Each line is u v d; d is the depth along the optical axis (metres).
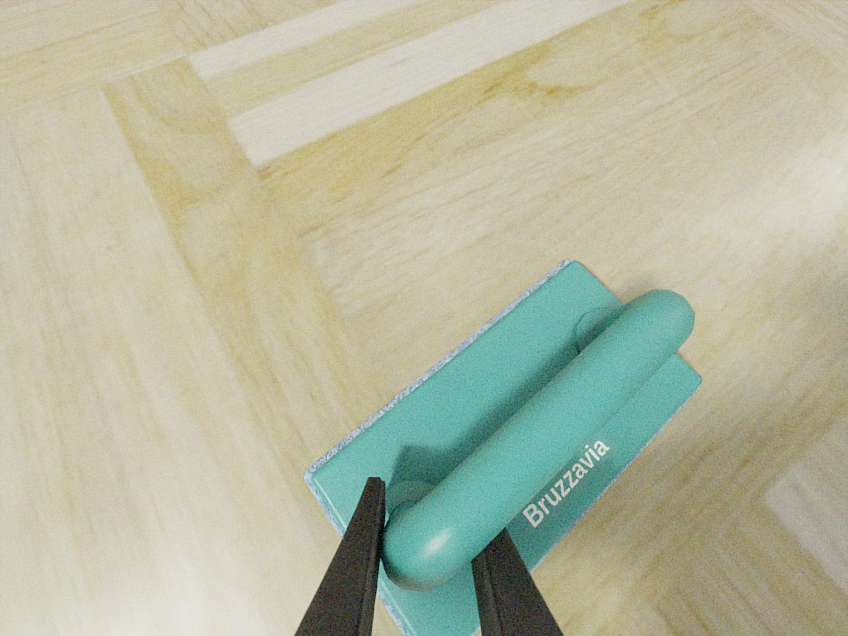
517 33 0.208
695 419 0.132
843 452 0.129
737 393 0.136
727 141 0.182
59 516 0.115
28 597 0.107
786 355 0.142
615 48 0.206
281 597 0.109
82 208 0.157
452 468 0.112
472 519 0.069
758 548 0.117
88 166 0.165
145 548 0.112
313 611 0.062
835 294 0.152
